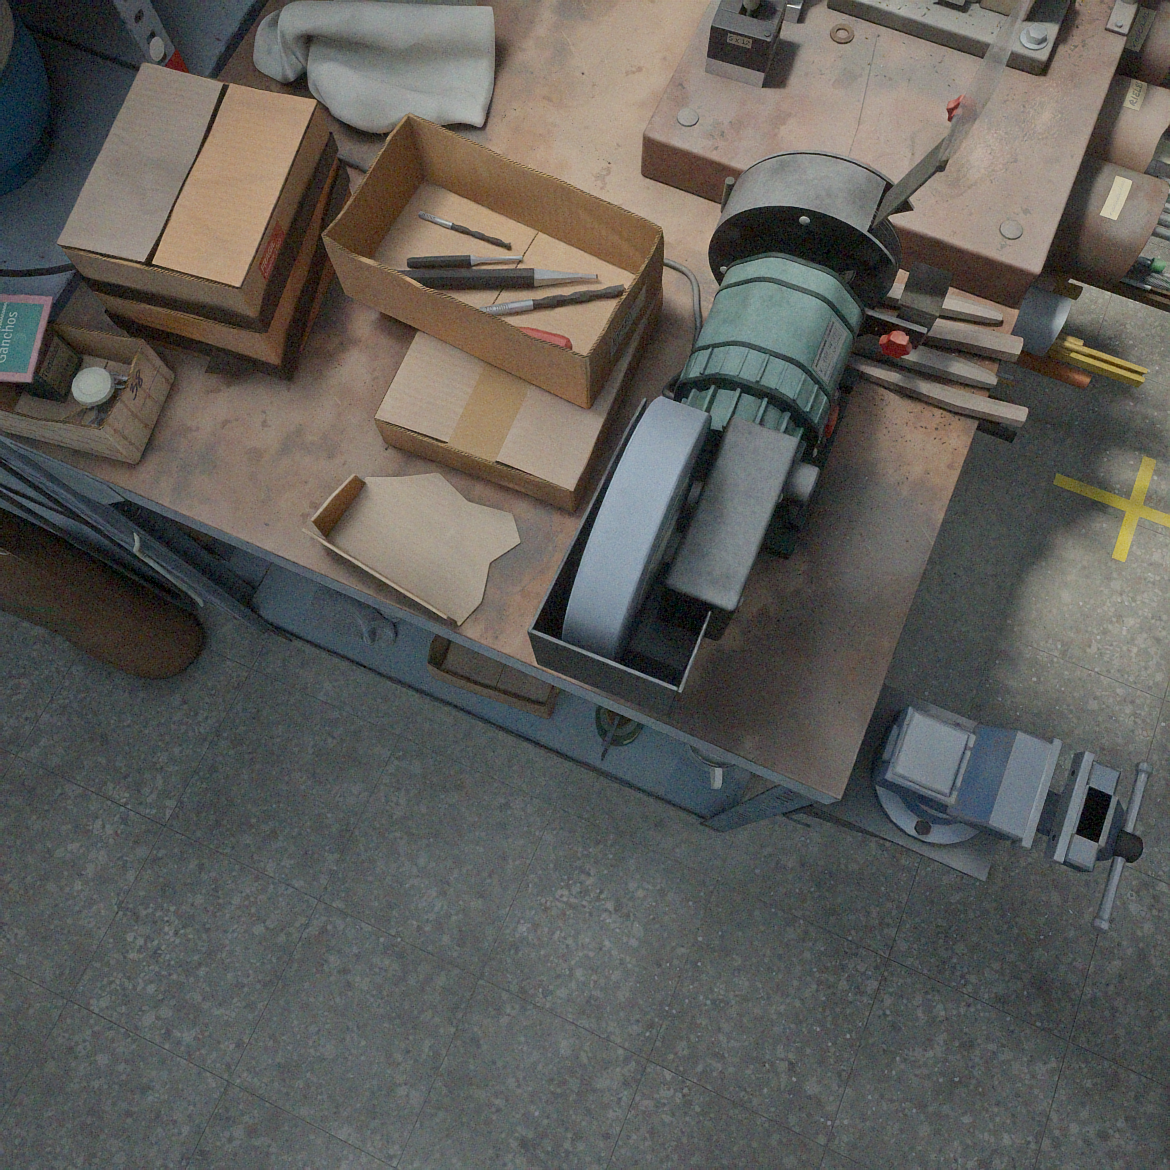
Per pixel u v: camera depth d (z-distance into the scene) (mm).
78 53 1069
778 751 846
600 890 1627
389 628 1562
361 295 909
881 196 794
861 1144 1517
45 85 974
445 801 1672
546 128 1034
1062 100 962
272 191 837
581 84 1050
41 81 963
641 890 1626
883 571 891
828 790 836
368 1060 1559
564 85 1050
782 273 773
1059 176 937
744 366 750
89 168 1027
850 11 990
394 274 834
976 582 1769
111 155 850
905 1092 1536
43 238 1004
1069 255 1093
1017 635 1741
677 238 994
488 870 1639
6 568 1197
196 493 922
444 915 1619
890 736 901
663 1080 1545
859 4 979
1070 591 1762
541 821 1660
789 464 708
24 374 868
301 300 928
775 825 1653
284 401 948
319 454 931
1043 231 920
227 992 1591
